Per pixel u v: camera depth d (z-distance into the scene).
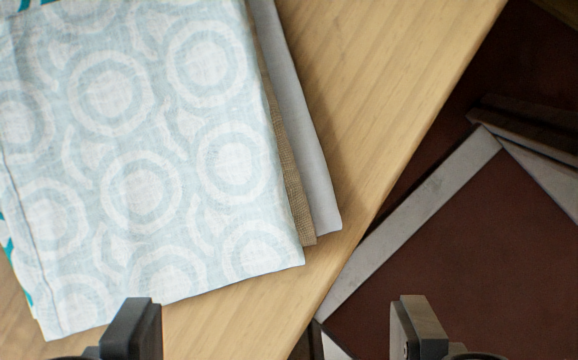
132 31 0.438
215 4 0.434
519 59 1.346
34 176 0.450
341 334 1.420
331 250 0.479
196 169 0.453
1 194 0.453
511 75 1.351
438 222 1.391
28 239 0.458
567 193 1.249
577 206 1.254
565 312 1.430
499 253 1.405
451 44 0.460
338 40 0.457
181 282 0.464
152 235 0.458
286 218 0.450
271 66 0.451
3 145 0.447
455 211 1.389
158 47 0.440
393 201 1.381
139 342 0.201
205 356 0.488
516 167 1.379
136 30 0.438
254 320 0.485
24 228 0.456
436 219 1.390
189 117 0.447
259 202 0.449
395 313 0.226
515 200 1.390
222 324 0.484
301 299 0.484
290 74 0.451
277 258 0.456
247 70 0.438
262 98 0.440
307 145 0.457
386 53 0.460
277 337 0.487
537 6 1.332
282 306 0.484
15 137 0.446
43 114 0.444
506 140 1.174
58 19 0.439
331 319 1.415
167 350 0.486
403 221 1.247
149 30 0.438
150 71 0.442
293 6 0.453
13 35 0.439
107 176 0.451
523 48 1.343
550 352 1.442
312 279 0.482
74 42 0.438
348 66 0.460
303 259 0.457
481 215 1.392
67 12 0.439
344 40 0.457
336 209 0.464
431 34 0.459
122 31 0.438
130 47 0.439
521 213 1.394
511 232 1.400
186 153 0.451
